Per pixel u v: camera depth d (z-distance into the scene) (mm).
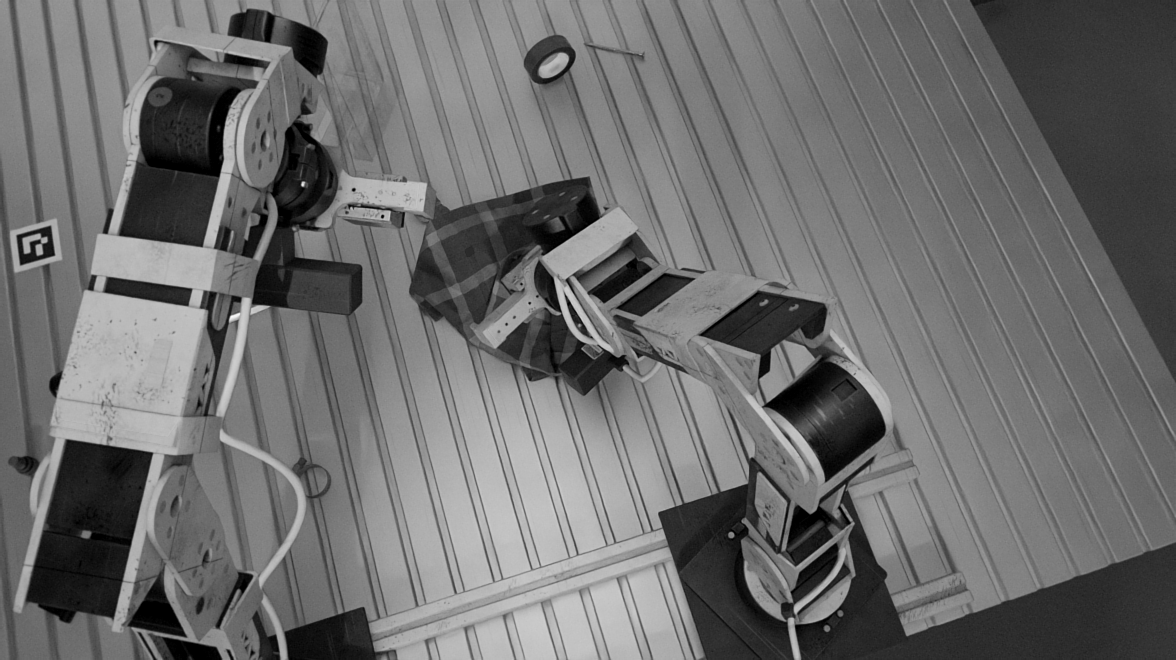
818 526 748
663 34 1159
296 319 1038
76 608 483
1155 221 1900
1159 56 2031
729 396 566
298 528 612
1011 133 1117
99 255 511
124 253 511
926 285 1048
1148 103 1992
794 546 743
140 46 1158
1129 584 1666
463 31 1162
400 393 1010
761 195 1086
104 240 512
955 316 1048
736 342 539
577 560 921
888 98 1137
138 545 486
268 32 584
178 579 528
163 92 521
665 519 928
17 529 964
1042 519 962
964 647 1633
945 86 1133
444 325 1035
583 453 999
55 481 494
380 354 1024
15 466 958
